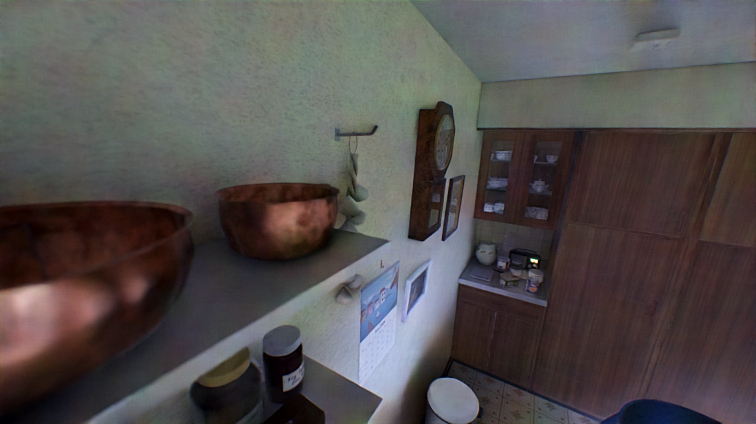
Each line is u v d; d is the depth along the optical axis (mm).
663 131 1524
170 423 427
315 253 400
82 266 287
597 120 1636
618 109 1579
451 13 950
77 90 291
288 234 332
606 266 1766
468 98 1694
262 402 442
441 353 2159
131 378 182
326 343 763
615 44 1168
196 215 414
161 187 370
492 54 1346
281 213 321
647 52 1246
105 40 303
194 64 382
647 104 1515
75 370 155
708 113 1408
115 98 317
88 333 152
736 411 1584
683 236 1564
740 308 1496
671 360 1690
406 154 1032
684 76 1425
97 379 181
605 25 998
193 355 204
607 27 1014
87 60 294
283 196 473
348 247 428
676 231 1567
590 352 1907
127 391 173
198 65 386
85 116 299
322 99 607
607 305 1804
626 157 1616
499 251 2658
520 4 876
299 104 553
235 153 452
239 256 380
